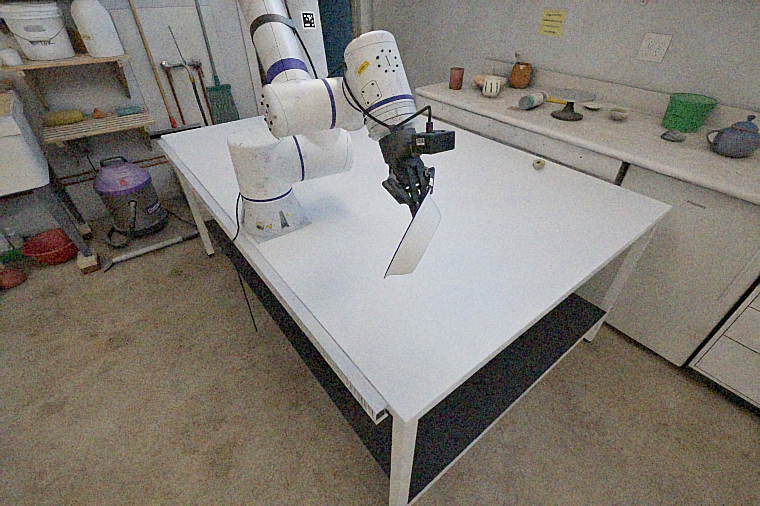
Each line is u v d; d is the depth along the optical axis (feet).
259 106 9.646
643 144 4.914
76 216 7.973
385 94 2.097
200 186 4.655
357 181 4.773
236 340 5.842
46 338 5.848
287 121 2.290
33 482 4.207
